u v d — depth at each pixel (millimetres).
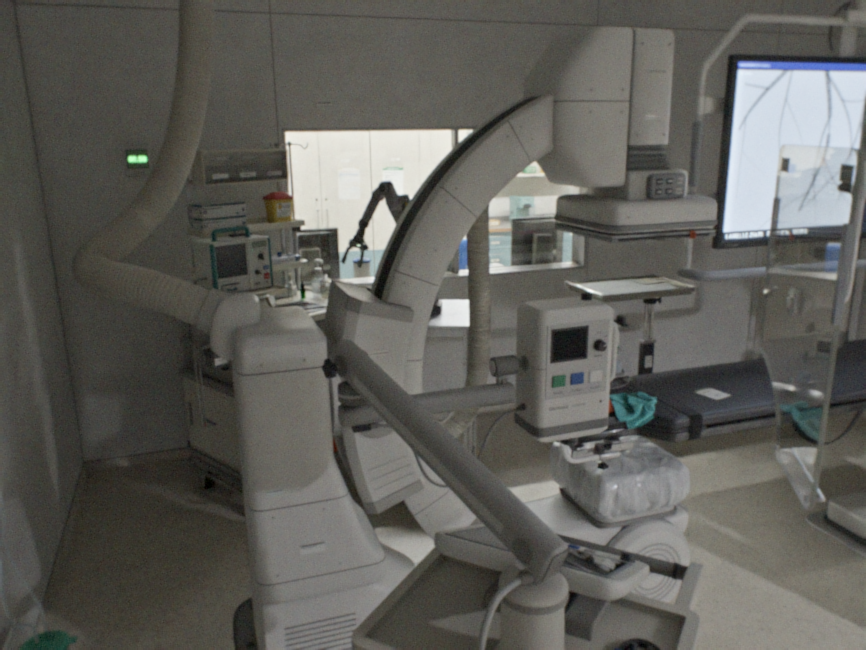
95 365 4049
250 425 2046
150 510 3709
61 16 3597
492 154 2179
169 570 3190
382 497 2270
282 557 2173
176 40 3787
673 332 5294
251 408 2032
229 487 3530
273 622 2262
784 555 3237
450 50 4264
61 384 3740
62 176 3769
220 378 3521
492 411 4949
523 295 4818
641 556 1511
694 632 1241
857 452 4261
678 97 4834
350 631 2366
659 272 5126
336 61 4072
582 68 2162
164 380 4192
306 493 2148
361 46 4096
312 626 2311
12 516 2591
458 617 1322
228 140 3989
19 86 3459
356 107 4169
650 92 2252
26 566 2709
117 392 4123
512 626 1110
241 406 2049
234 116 3969
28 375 3047
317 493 2159
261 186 4105
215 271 3311
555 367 1494
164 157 2431
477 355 2719
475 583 1422
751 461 4164
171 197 2430
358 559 2260
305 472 2130
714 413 2553
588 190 2530
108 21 3667
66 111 3704
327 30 4016
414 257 2178
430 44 4218
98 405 4107
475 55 4320
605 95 2205
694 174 2932
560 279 4880
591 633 1255
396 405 1278
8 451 2625
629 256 5012
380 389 1307
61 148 3737
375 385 1315
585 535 2605
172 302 2121
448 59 4274
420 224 2161
